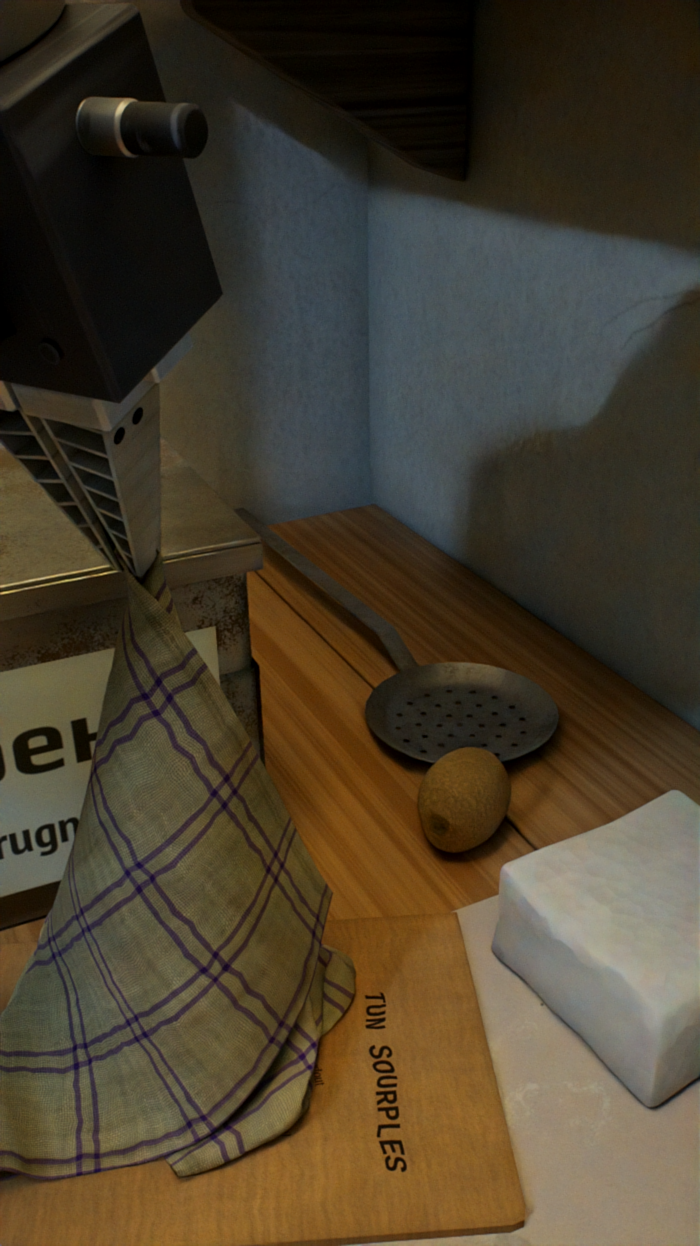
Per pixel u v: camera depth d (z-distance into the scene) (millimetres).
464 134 716
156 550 352
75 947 410
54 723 468
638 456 642
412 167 795
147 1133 396
